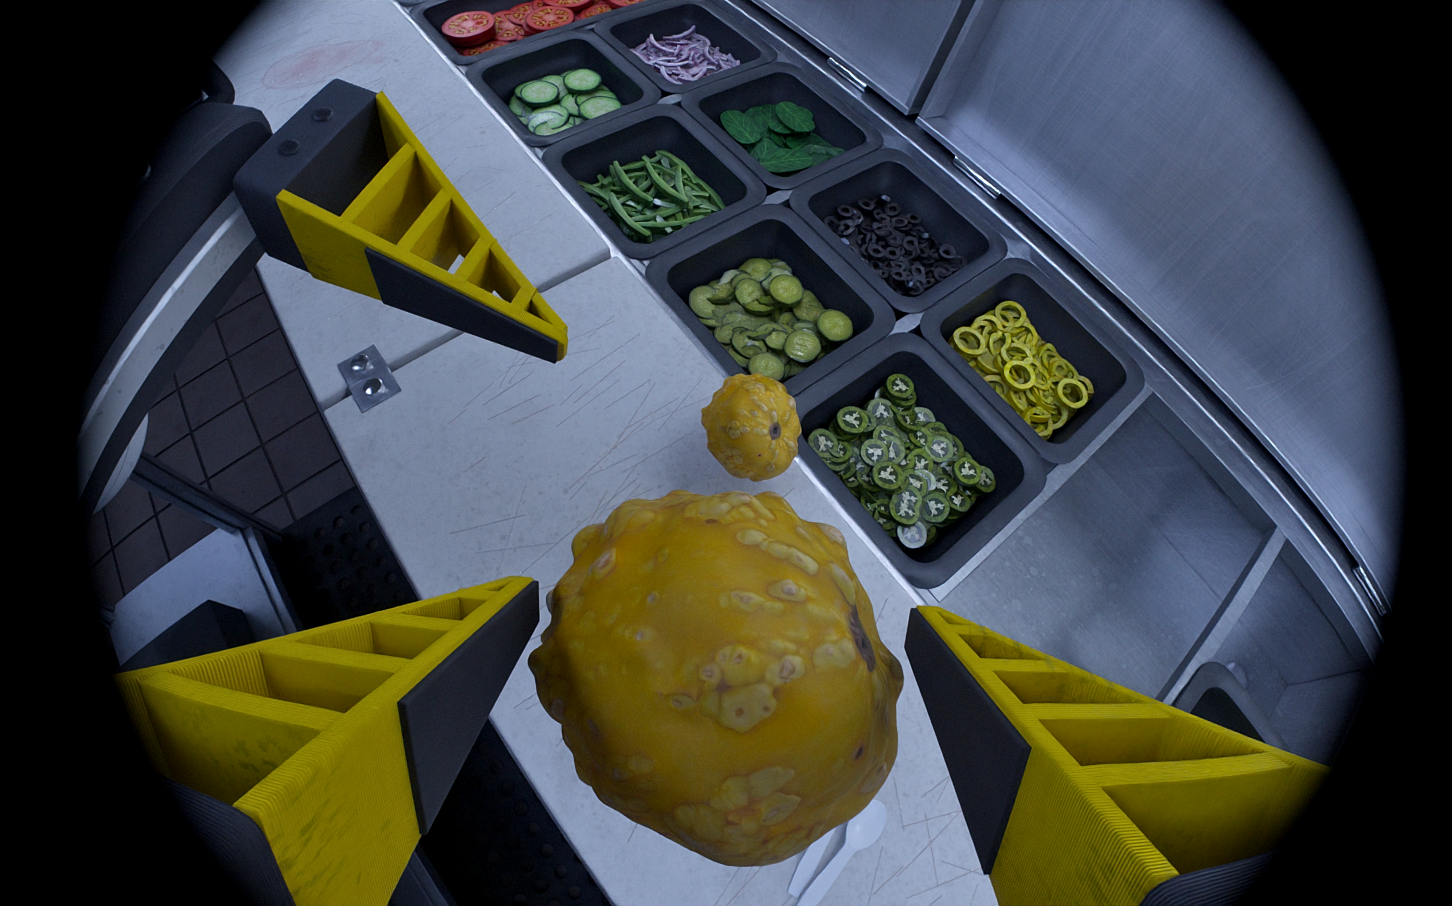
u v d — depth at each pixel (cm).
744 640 7.4
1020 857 5.6
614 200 54.0
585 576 9.4
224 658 5.8
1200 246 45.8
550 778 30.2
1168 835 5.1
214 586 99.5
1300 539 45.2
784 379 48.8
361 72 52.2
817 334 51.4
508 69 60.0
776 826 7.7
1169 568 56.8
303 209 10.3
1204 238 45.2
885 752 8.6
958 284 51.6
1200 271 46.7
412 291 11.6
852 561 37.0
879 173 59.2
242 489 123.3
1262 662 53.5
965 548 41.3
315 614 113.7
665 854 29.3
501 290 12.8
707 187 57.4
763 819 7.4
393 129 11.9
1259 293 43.6
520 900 98.6
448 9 64.6
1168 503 55.8
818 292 53.9
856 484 45.7
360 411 37.6
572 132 54.6
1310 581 44.8
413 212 12.8
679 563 8.3
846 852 29.8
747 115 63.1
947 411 48.8
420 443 37.2
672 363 41.6
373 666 6.2
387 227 12.0
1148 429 53.4
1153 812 5.1
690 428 39.7
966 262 57.0
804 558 8.6
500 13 67.1
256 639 96.9
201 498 92.4
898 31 56.9
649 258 49.3
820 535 10.4
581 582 9.9
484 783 105.3
